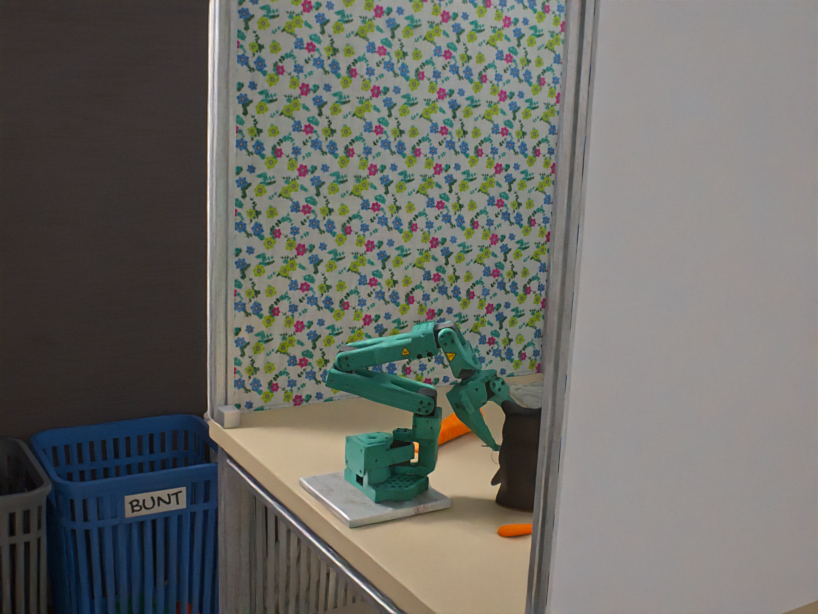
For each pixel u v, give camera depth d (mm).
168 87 2258
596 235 838
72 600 2061
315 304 1692
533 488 1341
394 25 1651
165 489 2069
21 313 2196
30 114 2113
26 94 2100
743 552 1036
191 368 2438
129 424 2331
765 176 928
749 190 921
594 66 801
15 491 2194
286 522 1431
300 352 1698
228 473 1624
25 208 2151
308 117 1611
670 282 894
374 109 1667
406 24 1662
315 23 1581
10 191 2127
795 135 937
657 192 863
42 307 2217
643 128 839
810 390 1033
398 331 1787
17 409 2236
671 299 899
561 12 1812
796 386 1019
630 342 885
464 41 1724
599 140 818
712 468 980
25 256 2174
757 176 922
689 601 1009
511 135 1816
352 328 1738
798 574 1097
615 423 898
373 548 1218
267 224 1617
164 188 2305
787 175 943
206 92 2307
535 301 1928
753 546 1042
